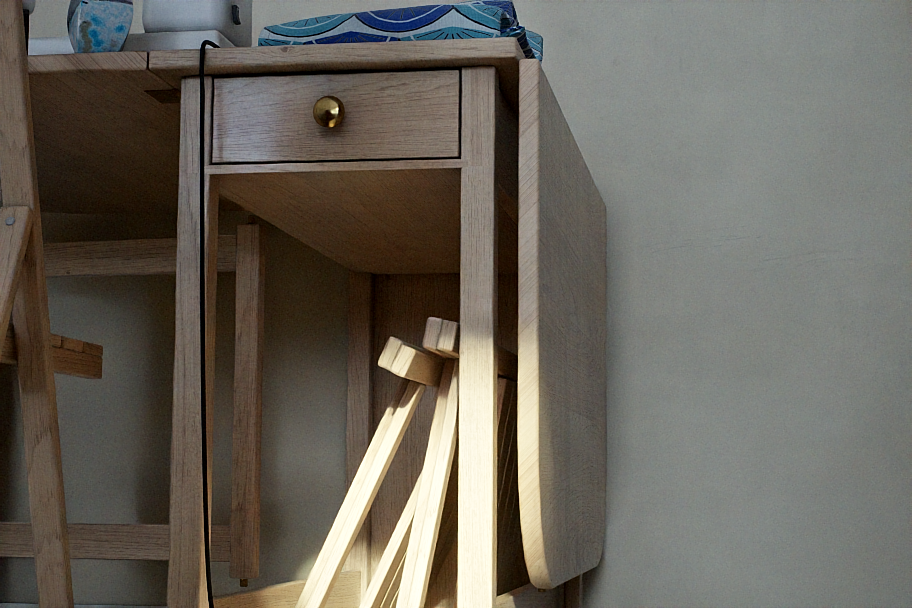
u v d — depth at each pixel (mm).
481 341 1753
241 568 2096
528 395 1708
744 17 2639
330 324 2697
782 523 2547
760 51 2629
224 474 2699
